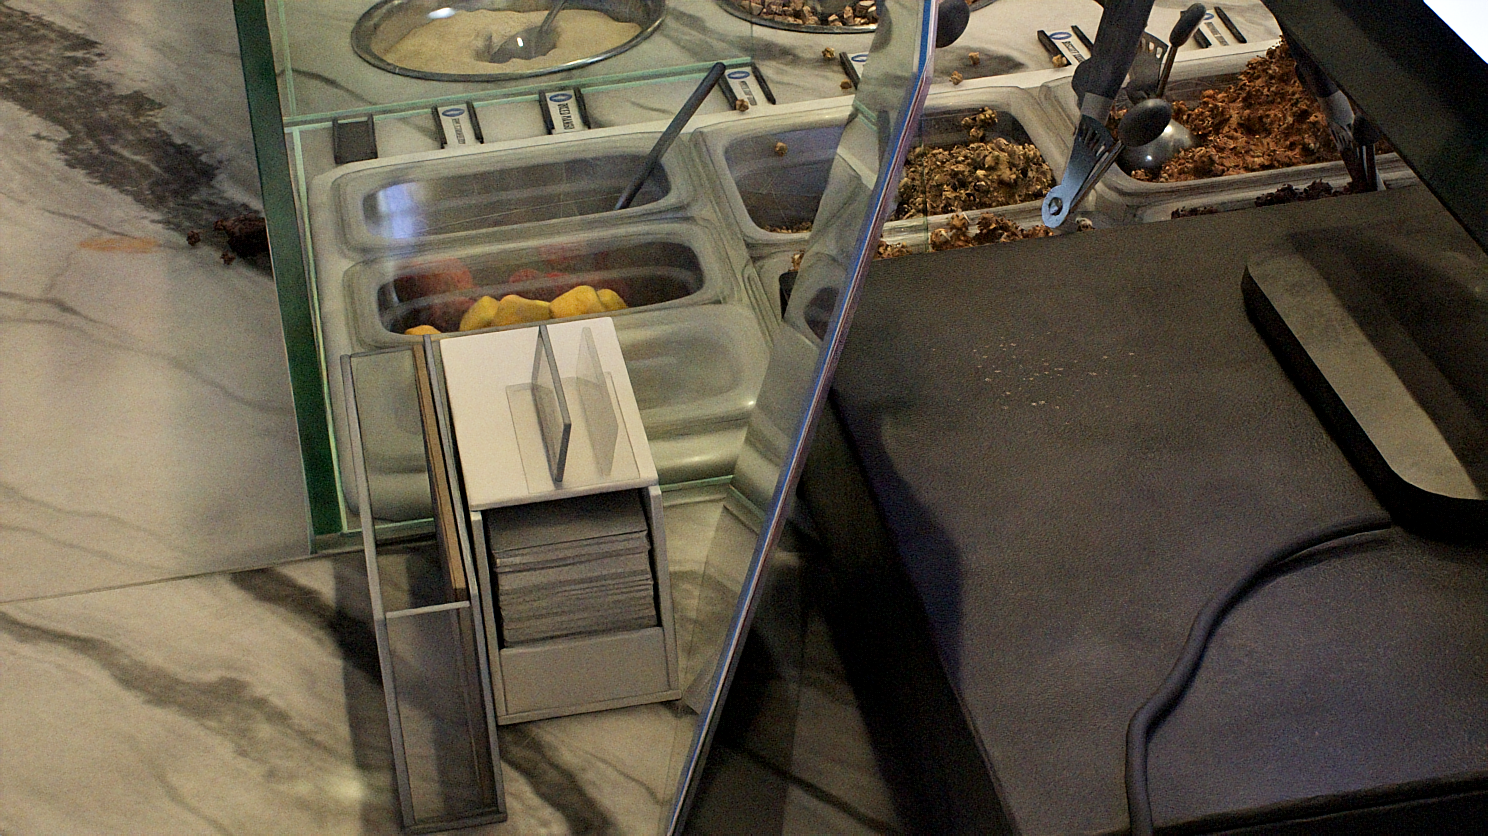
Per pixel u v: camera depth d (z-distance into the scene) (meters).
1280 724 1.016
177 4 1.968
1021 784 0.998
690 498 1.383
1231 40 1.781
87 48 1.913
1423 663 1.040
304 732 1.246
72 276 1.631
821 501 1.320
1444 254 1.243
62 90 1.857
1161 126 1.484
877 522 1.179
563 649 1.229
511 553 1.215
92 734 1.256
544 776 1.207
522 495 1.205
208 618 1.326
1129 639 1.066
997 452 1.184
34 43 1.928
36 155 1.774
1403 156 1.157
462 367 1.301
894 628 1.174
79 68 1.886
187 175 1.734
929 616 1.088
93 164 1.757
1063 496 1.152
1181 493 1.147
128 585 1.357
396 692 1.154
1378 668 1.040
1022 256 1.327
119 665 1.299
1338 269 1.246
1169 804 0.983
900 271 1.323
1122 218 1.573
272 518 1.396
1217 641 1.061
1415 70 1.154
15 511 1.419
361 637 1.304
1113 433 1.190
